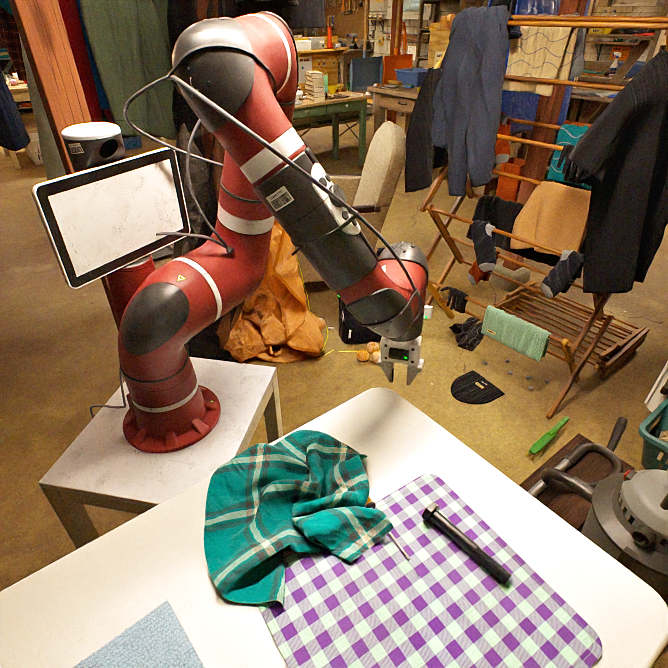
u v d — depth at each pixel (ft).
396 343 2.950
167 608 1.909
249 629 1.905
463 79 5.767
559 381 7.649
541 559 2.135
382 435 2.756
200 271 2.718
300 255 9.075
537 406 7.179
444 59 5.963
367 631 1.884
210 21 1.809
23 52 6.653
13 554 5.304
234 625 1.918
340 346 8.481
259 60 1.875
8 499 5.898
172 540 2.225
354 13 27.353
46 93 3.786
